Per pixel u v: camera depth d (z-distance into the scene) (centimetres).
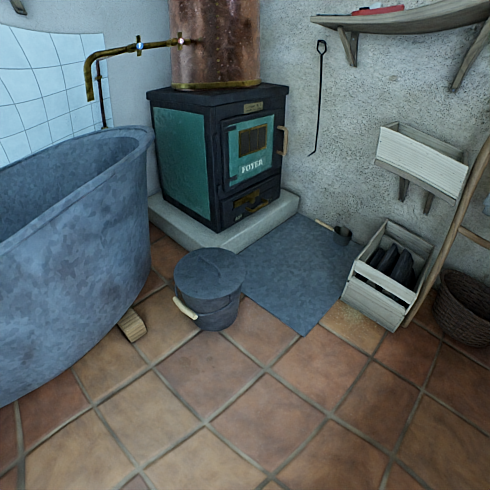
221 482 50.4
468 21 50.0
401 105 76.7
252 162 102.1
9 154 72.6
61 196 89.0
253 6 67.3
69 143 81.3
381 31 60.8
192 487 49.0
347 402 67.3
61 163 82.6
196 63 77.5
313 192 129.8
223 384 74.3
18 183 75.2
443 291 79.3
